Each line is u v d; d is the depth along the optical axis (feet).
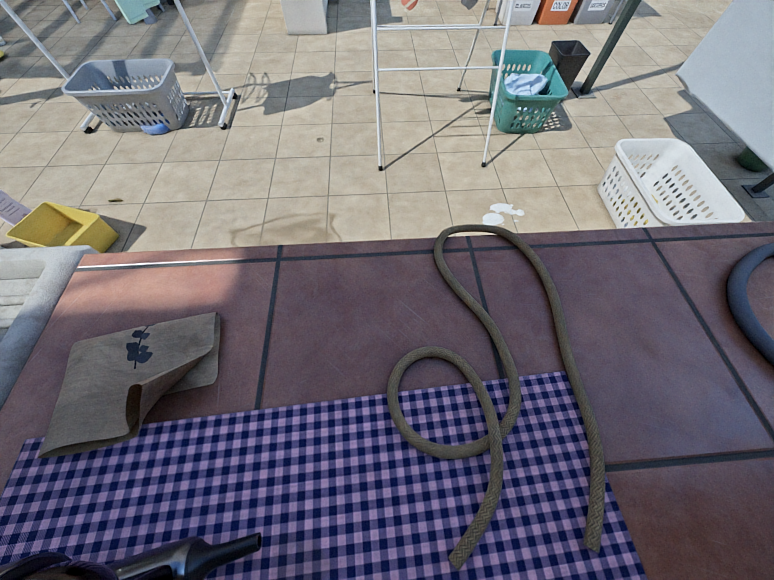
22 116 6.365
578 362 1.035
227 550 0.710
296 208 5.191
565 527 0.805
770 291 1.188
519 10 8.633
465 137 6.243
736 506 0.840
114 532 0.785
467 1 4.915
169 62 5.915
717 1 10.109
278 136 6.164
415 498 0.831
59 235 4.808
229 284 1.166
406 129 6.347
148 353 1.000
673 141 4.947
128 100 5.549
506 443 0.902
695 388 0.998
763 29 4.313
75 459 0.865
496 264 1.232
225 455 0.875
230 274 1.189
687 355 1.054
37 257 1.291
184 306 1.117
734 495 0.852
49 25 8.474
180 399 0.956
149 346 1.006
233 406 0.948
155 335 1.016
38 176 5.481
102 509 0.809
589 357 1.045
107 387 0.922
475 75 7.483
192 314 1.102
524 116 5.952
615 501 0.835
